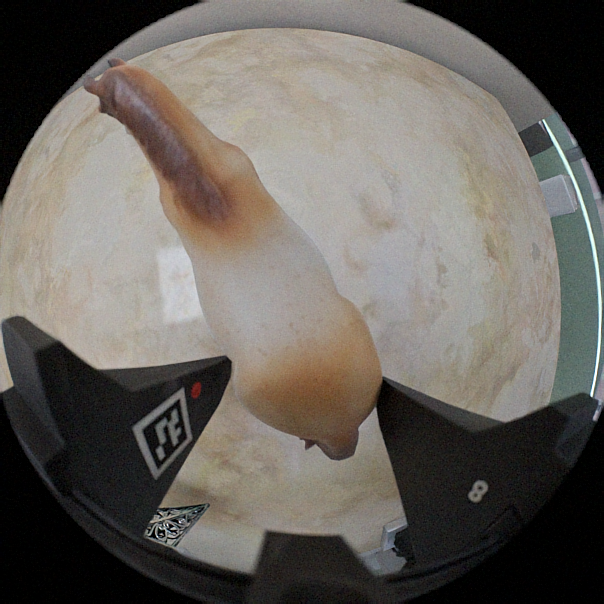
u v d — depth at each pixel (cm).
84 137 14.0
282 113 18.2
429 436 5.1
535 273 25.3
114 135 15.1
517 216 24.3
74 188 14.5
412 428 5.9
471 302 22.0
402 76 20.7
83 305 15.5
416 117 20.8
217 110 17.1
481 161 22.8
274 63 17.8
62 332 14.9
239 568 18.1
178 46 15.0
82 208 15.0
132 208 16.3
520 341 24.5
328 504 19.9
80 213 15.0
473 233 22.1
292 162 18.6
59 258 14.6
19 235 12.3
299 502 19.3
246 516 18.4
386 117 20.1
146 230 16.6
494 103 25.4
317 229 19.0
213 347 17.9
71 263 15.0
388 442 7.0
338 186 19.3
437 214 21.1
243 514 18.3
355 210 19.5
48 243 14.0
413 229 20.5
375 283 19.9
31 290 13.5
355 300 19.7
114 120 14.8
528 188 25.7
